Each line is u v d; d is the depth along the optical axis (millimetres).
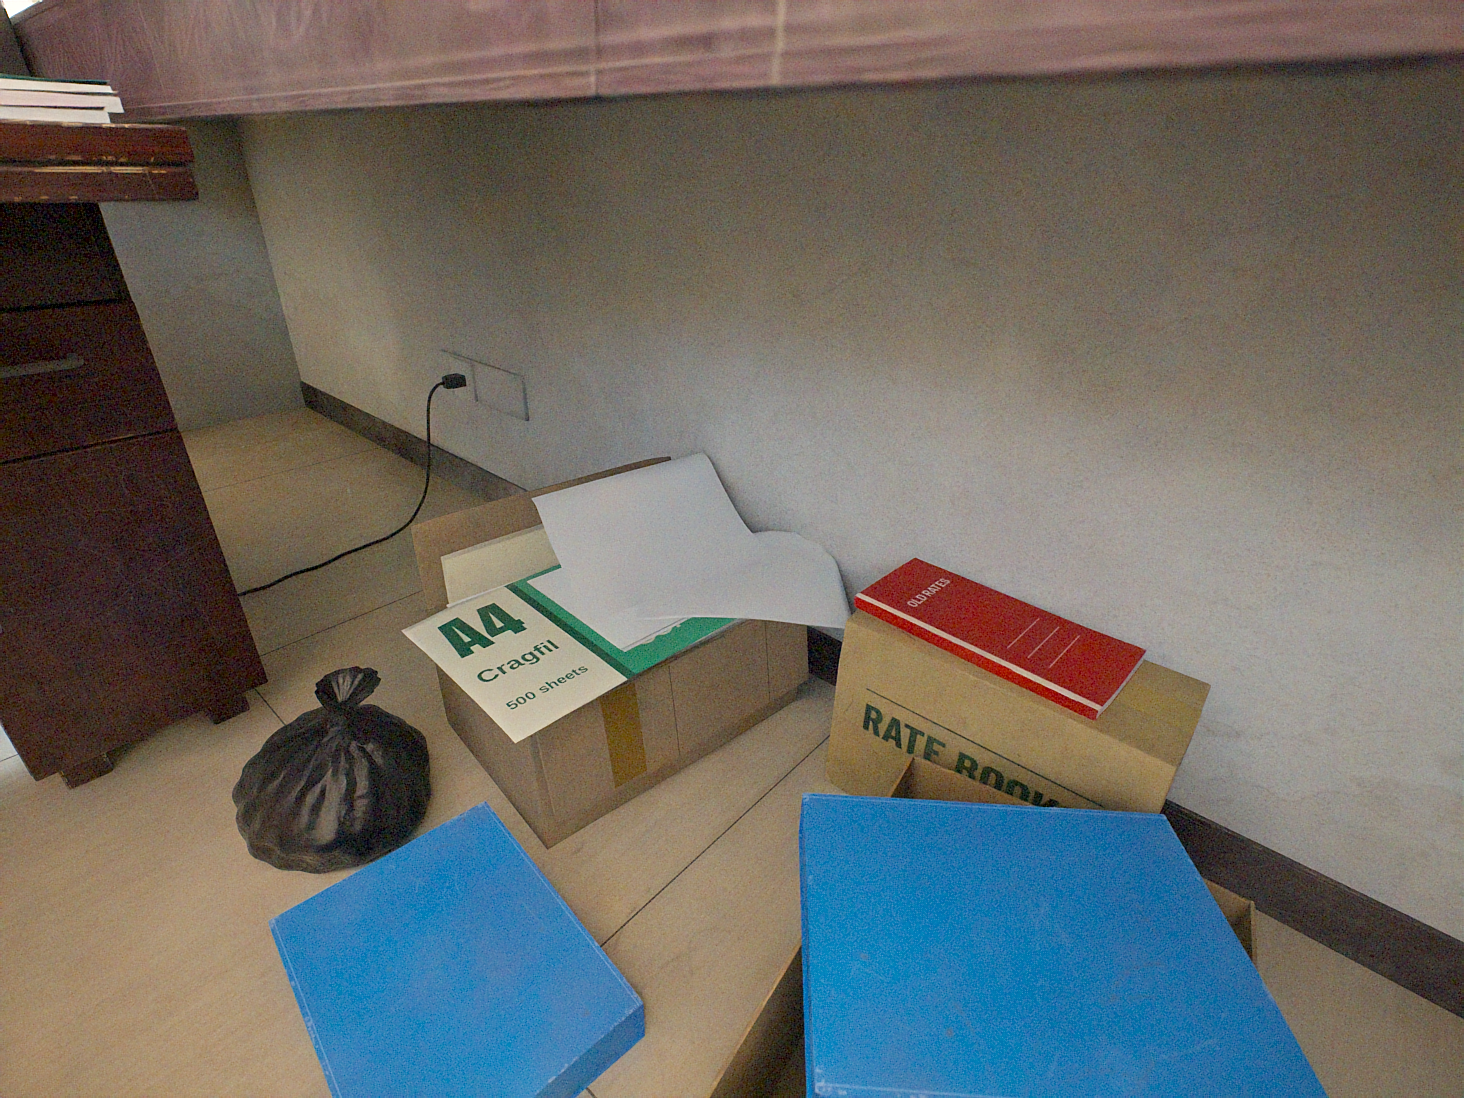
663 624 884
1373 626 658
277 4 390
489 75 295
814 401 988
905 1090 431
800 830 656
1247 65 144
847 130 827
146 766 961
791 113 865
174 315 1995
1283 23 138
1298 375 632
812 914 532
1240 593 721
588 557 960
